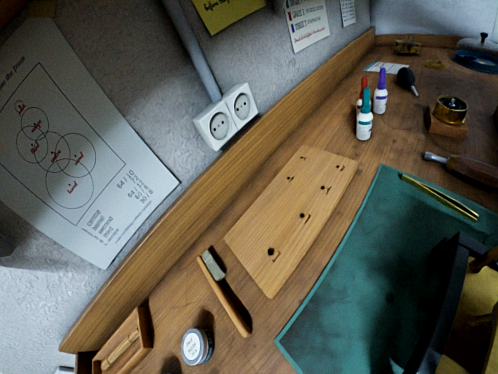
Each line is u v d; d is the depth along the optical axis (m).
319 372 0.121
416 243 0.145
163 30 0.168
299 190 0.256
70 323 0.188
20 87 0.080
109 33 0.129
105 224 0.202
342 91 0.424
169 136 0.231
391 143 0.244
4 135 0.080
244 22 0.232
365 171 0.238
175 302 0.240
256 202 0.281
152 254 0.252
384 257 0.156
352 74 0.471
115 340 0.219
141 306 0.261
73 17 0.095
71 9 0.089
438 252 0.109
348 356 0.119
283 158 0.347
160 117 0.212
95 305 0.199
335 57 0.401
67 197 0.155
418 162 0.199
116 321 0.236
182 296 0.243
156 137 0.219
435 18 0.325
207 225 0.314
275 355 0.148
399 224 0.167
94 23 0.113
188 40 0.177
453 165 0.149
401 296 0.126
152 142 0.217
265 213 0.258
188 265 0.278
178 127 0.236
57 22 0.085
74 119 0.137
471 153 0.152
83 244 0.183
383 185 0.207
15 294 0.111
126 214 0.221
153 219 0.259
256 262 0.213
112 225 0.210
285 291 0.188
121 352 0.197
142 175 0.220
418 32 0.411
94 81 0.139
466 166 0.131
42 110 0.107
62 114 0.126
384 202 0.193
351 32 0.457
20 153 0.099
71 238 0.169
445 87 0.252
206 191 0.285
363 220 0.194
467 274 0.072
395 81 0.350
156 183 0.239
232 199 0.337
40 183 0.125
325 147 0.312
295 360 0.137
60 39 0.095
